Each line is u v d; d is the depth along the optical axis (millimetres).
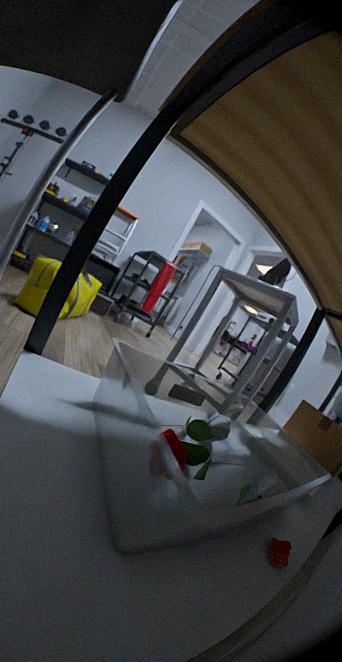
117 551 128
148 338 2442
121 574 105
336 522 231
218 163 336
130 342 1808
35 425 239
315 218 285
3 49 129
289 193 282
